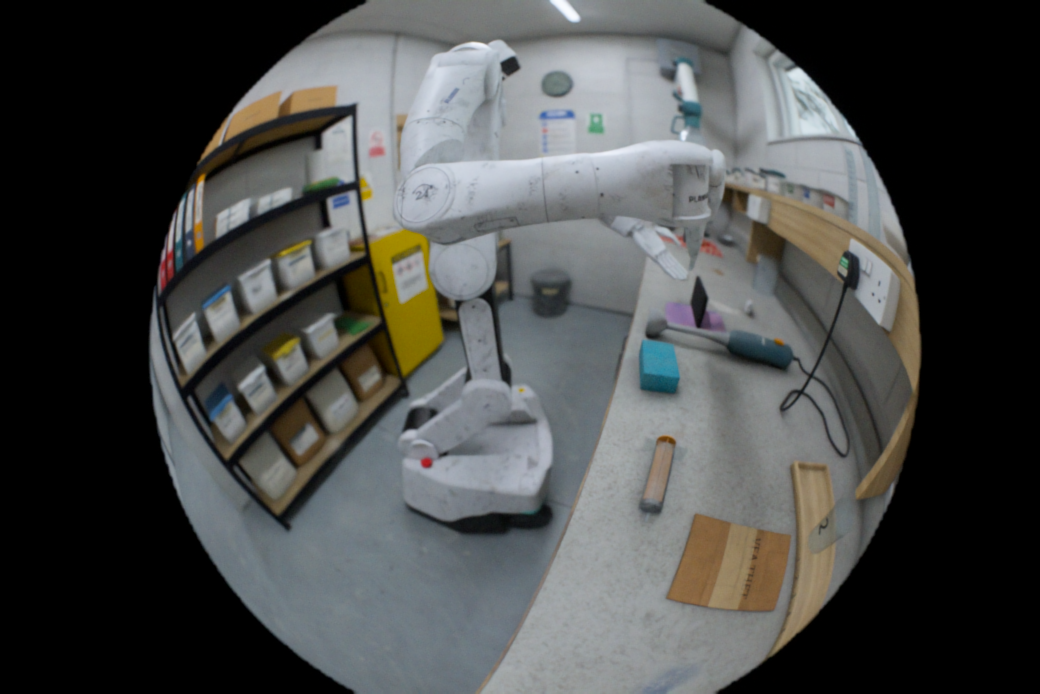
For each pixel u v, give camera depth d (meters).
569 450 1.482
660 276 1.003
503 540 1.082
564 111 1.856
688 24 0.723
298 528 0.948
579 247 2.491
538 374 1.986
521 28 1.275
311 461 1.188
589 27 1.202
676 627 0.192
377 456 1.408
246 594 0.361
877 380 0.286
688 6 0.426
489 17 1.029
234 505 0.870
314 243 1.072
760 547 0.245
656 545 0.291
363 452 1.420
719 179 0.285
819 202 0.440
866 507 0.177
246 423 0.813
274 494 0.919
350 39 0.669
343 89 0.959
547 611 0.233
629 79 1.507
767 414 0.448
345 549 0.937
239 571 0.492
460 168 0.291
